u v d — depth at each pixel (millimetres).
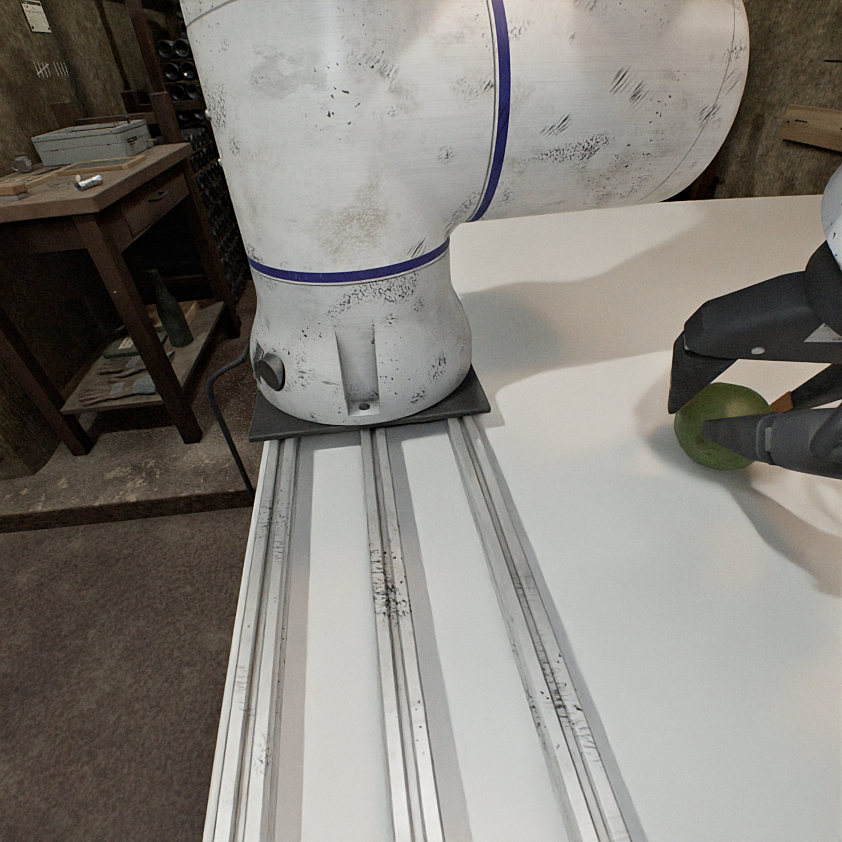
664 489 315
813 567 263
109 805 862
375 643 241
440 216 297
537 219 814
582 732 188
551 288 581
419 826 168
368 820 182
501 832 178
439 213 294
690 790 185
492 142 256
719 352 226
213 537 1373
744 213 819
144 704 1011
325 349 314
